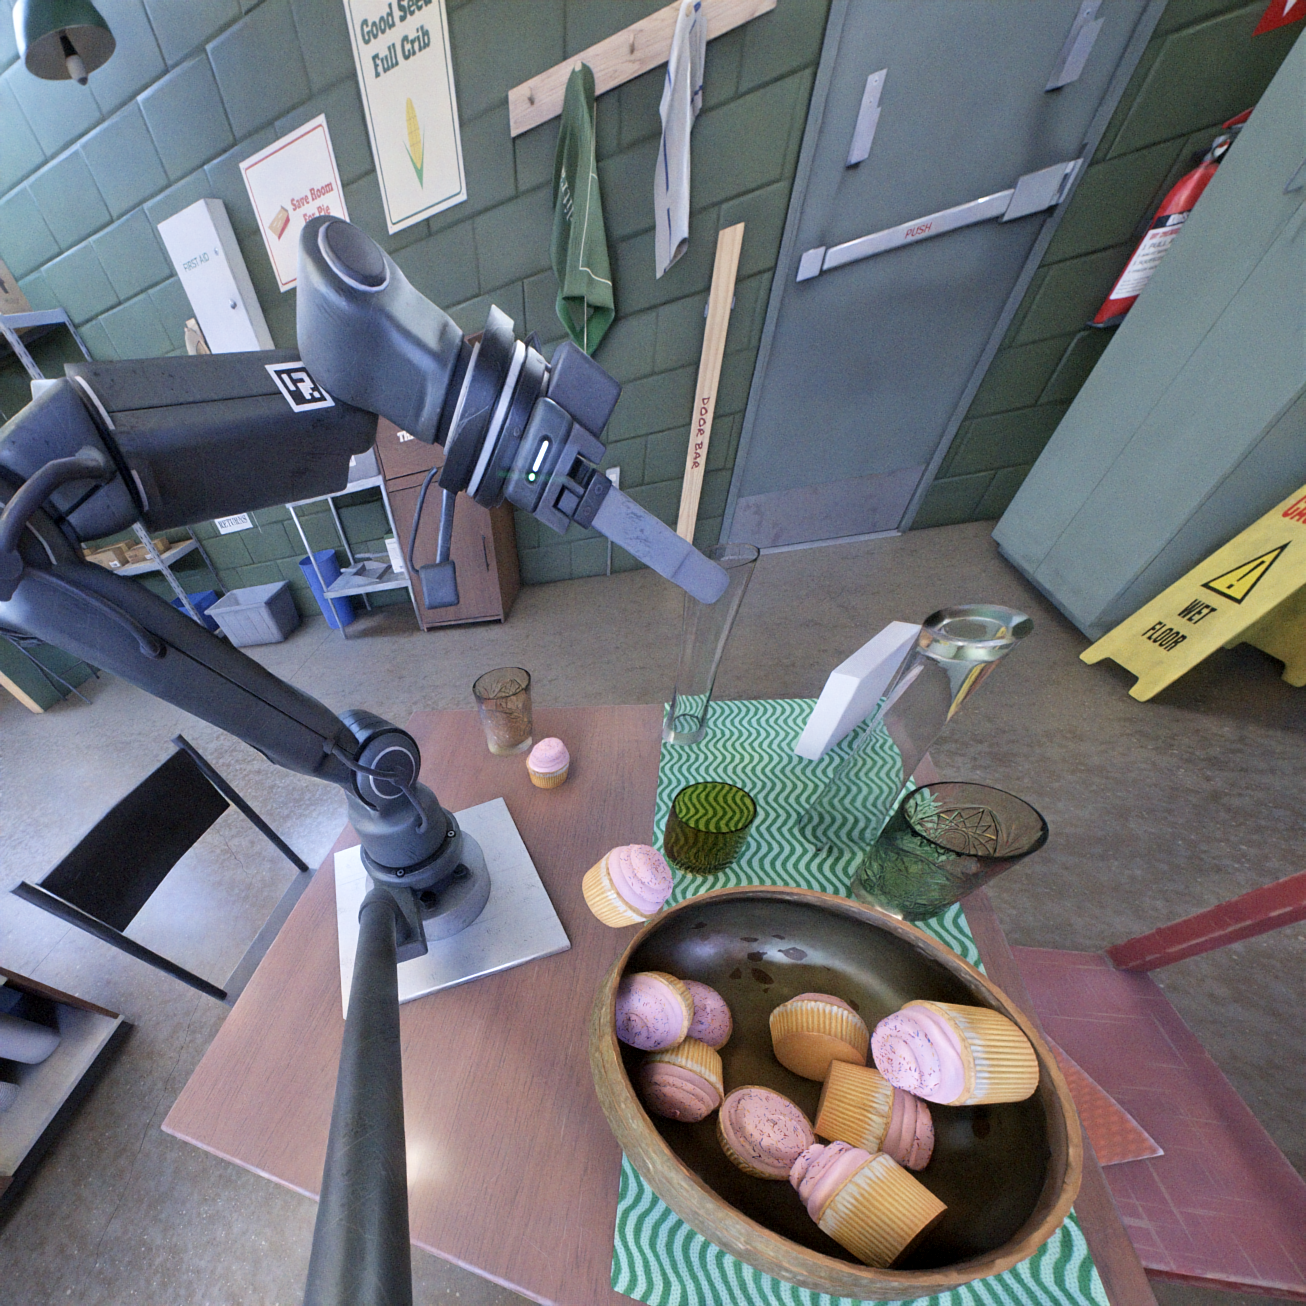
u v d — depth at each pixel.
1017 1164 0.249
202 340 2.374
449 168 1.775
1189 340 1.299
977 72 1.408
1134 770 1.228
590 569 2.780
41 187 2.095
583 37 1.513
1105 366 1.539
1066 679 1.472
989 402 1.897
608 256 1.848
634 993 0.315
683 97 1.499
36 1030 1.303
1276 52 1.285
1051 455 1.714
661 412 2.165
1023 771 1.302
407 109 1.697
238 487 0.226
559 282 1.868
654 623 2.286
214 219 1.963
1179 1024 0.545
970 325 1.768
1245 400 1.161
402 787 0.362
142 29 1.708
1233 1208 0.450
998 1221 0.240
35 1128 1.194
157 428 0.188
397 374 0.208
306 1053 0.459
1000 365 1.818
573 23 1.499
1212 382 1.235
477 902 0.483
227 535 3.194
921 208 1.605
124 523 0.192
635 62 1.516
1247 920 0.487
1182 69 1.330
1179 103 1.367
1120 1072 0.531
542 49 1.546
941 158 1.527
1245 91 1.332
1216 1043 0.857
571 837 0.556
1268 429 1.122
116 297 2.334
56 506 0.178
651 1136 0.260
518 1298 0.858
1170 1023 0.547
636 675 2.040
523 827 0.585
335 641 3.109
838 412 2.031
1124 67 1.343
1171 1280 0.539
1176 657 1.291
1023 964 0.620
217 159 1.905
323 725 0.296
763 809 0.515
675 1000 0.311
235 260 2.075
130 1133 1.239
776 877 0.460
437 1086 0.410
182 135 1.878
